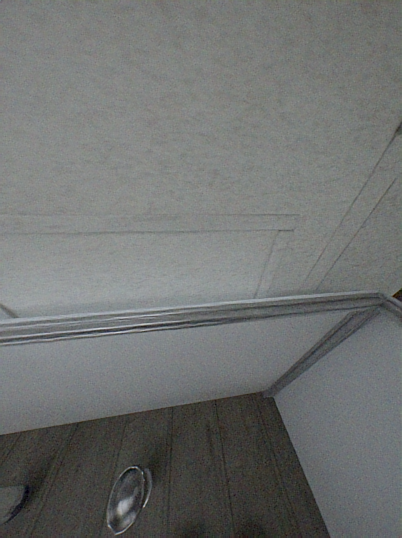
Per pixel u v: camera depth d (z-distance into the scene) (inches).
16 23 4.05
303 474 15.52
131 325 6.45
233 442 17.29
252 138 6.11
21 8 3.93
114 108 5.19
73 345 8.11
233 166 6.64
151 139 5.79
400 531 8.37
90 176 6.29
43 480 14.87
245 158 6.50
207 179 6.84
